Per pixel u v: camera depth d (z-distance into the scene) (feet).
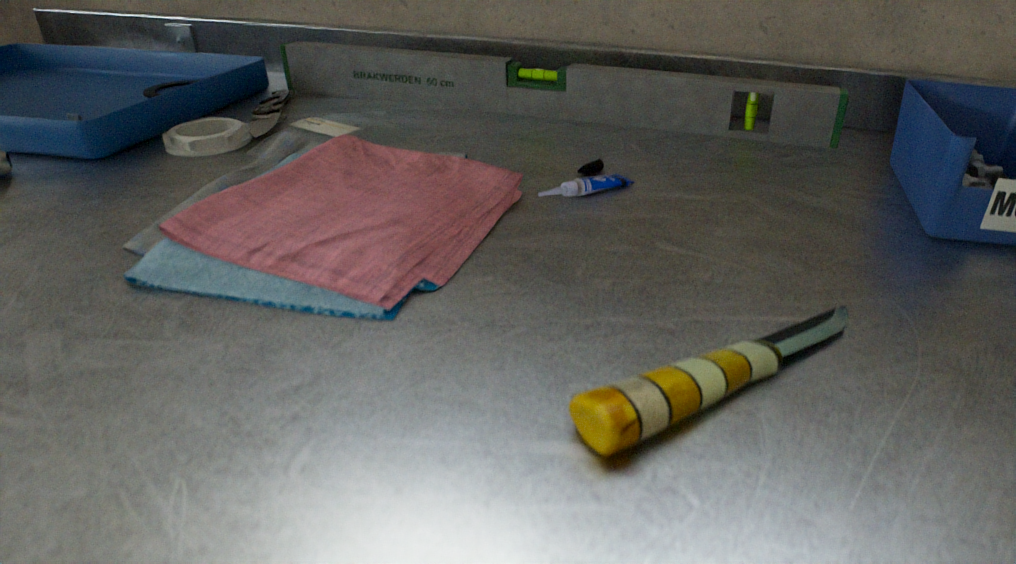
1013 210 1.433
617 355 1.094
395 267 1.253
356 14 2.588
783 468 0.887
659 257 1.391
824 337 1.126
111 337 1.087
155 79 2.496
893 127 2.182
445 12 2.496
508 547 0.766
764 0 2.205
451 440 0.913
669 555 0.764
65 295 1.192
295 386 0.998
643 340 1.133
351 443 0.900
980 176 1.703
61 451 0.863
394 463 0.872
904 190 1.732
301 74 2.372
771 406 0.995
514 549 0.764
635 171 1.814
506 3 2.423
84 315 1.139
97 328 1.108
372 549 0.756
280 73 2.652
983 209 1.448
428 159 1.657
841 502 0.839
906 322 1.205
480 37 2.390
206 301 1.192
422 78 2.262
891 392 1.031
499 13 2.447
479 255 1.375
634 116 2.143
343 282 1.205
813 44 2.234
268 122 2.037
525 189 1.683
